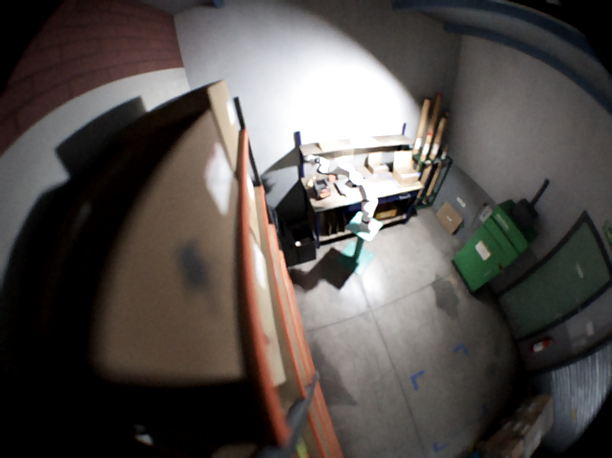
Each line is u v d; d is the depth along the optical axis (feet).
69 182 0.791
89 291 0.268
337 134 7.432
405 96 6.419
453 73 5.374
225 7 2.495
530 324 3.979
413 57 4.896
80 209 0.597
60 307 0.205
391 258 8.931
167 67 2.702
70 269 0.310
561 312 2.168
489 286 7.083
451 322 6.453
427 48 4.473
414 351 6.012
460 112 6.454
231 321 1.067
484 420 2.757
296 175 8.585
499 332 5.398
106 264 0.328
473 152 6.702
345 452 3.624
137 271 0.424
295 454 0.648
